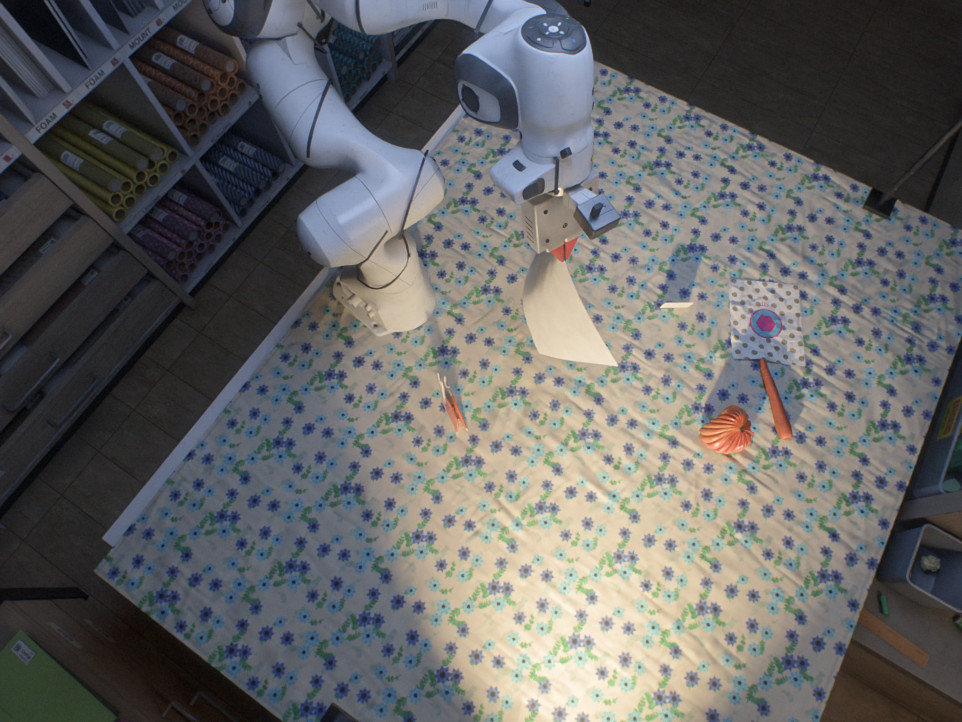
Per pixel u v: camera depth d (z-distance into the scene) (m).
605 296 1.252
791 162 1.378
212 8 0.771
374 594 1.042
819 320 1.232
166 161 1.685
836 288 1.259
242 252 2.165
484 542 1.074
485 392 1.176
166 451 1.900
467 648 1.011
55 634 1.431
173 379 1.989
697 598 1.039
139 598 1.039
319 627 1.023
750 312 1.237
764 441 1.140
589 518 1.089
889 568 1.201
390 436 1.144
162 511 1.093
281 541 1.074
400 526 1.084
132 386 1.979
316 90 0.867
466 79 0.670
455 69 0.690
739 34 2.558
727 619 1.027
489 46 0.654
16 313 1.488
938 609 1.208
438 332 1.223
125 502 1.842
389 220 0.903
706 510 1.094
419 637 1.017
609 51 2.520
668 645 1.012
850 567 1.057
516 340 1.216
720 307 1.243
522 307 1.243
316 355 1.205
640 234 1.307
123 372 1.978
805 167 1.373
